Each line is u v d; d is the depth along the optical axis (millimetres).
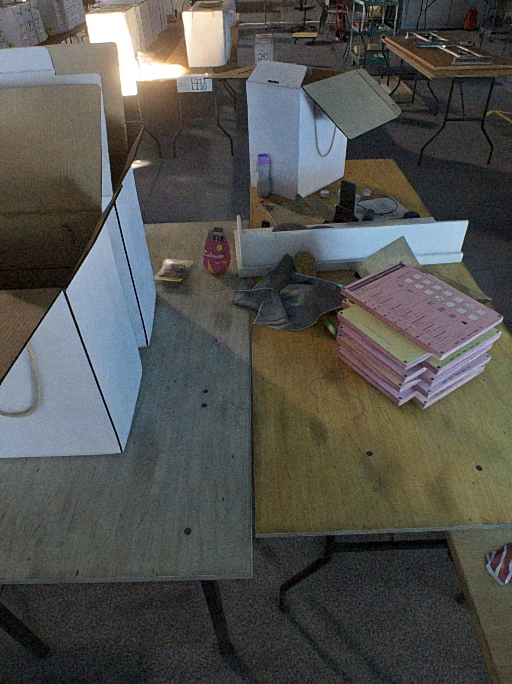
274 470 925
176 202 3699
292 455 950
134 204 1154
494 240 3116
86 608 1445
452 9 10389
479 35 9380
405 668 1302
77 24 6982
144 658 1338
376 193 1905
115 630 1396
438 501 864
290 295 1303
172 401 1071
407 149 4488
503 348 1176
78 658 1341
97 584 1500
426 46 4198
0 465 949
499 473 904
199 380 1120
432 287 1110
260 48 7173
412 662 1312
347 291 1106
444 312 1035
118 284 967
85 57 1091
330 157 1907
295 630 1385
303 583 1488
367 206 1814
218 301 1362
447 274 1439
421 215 1746
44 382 818
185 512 861
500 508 849
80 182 877
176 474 924
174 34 5860
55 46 1083
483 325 998
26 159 880
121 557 800
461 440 966
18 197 875
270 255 1431
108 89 1104
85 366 797
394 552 1554
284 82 1629
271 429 1002
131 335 1053
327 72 1844
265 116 1746
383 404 1047
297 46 9105
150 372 1145
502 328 1236
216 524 842
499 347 1180
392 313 1038
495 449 947
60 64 1089
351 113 1637
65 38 6261
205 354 1189
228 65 1970
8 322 608
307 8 9965
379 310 1047
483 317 1018
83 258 671
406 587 1468
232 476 917
